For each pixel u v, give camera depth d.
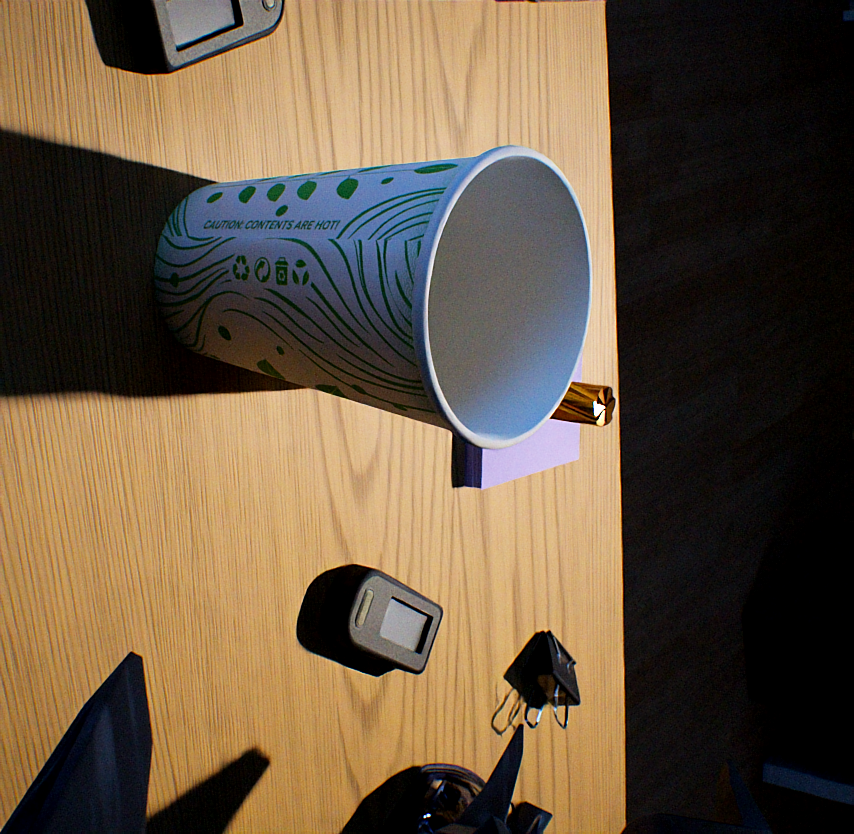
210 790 0.488
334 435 0.516
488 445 0.394
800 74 2.530
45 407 0.415
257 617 0.496
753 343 2.502
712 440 2.424
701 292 2.327
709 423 2.407
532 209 0.422
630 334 2.166
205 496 0.470
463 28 0.544
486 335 0.440
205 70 0.446
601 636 0.684
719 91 2.297
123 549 0.445
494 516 0.601
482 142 0.562
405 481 0.551
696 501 2.406
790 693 2.608
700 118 2.257
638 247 2.153
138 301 0.437
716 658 2.550
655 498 2.292
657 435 2.270
